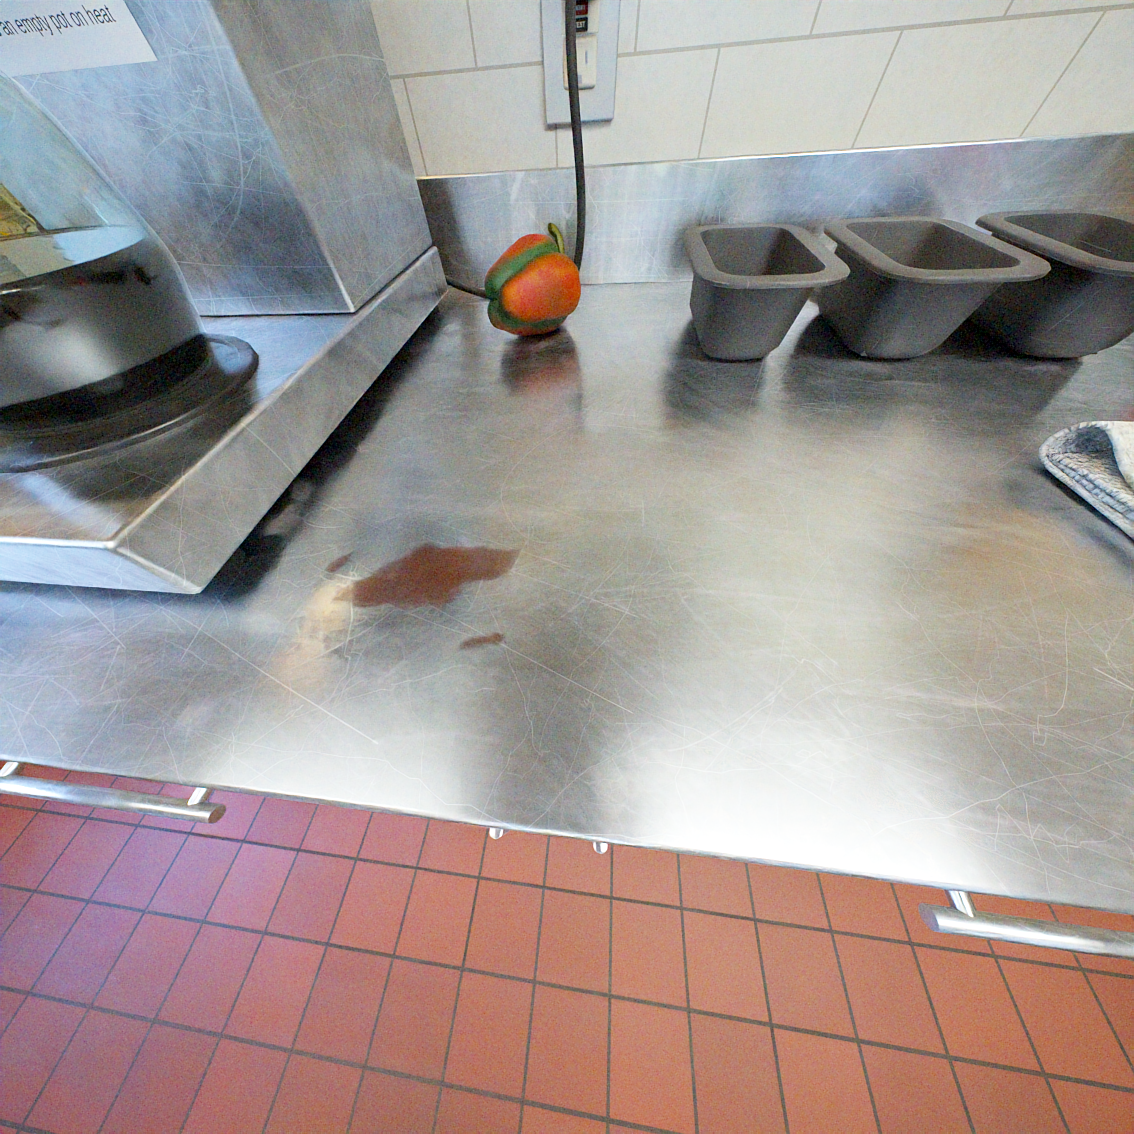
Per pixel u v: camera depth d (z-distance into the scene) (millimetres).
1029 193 343
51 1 167
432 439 262
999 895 107
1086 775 122
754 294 255
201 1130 616
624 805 124
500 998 687
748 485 216
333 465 250
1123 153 318
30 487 162
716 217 380
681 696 145
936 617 159
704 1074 622
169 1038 679
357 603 180
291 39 204
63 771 971
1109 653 146
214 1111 627
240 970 728
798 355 307
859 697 141
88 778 957
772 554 184
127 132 201
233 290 266
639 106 343
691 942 717
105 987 724
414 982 705
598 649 159
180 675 162
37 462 168
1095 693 137
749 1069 623
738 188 360
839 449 231
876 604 165
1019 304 278
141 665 166
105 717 153
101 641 175
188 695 156
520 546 197
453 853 821
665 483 221
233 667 163
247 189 217
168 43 174
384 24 319
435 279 383
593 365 317
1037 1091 594
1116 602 159
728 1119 594
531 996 686
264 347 243
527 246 302
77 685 162
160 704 155
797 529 193
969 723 134
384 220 297
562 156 375
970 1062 615
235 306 275
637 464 233
